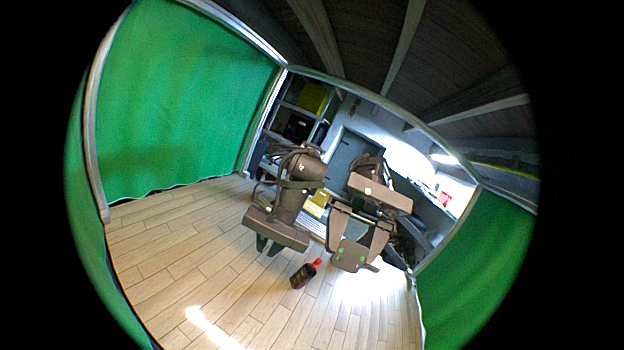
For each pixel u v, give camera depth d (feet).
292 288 1.316
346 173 9.146
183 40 0.766
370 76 4.344
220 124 2.087
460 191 3.371
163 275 0.676
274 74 2.448
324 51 3.033
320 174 0.906
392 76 2.485
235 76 1.763
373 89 5.332
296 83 8.578
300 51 4.605
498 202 0.743
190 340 0.307
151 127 1.038
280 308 1.025
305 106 6.977
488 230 0.782
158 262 0.740
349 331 0.886
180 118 1.352
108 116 0.413
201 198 1.885
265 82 2.369
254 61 1.871
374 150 8.260
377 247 0.681
